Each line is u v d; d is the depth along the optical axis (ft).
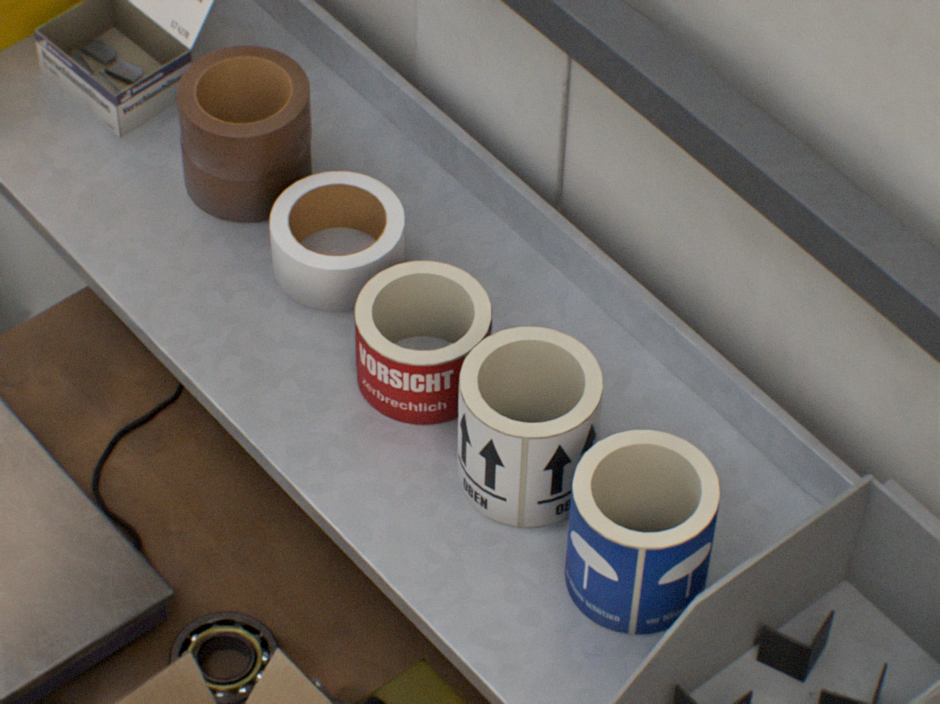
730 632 5.534
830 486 5.885
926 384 5.535
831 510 5.467
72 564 8.120
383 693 8.095
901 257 5.114
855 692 5.619
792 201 5.232
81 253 6.443
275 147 6.321
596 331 6.300
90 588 8.061
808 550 5.530
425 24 6.514
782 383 6.031
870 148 5.253
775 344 5.965
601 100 6.032
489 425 5.655
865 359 5.683
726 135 5.327
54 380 8.899
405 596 5.786
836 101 5.264
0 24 6.851
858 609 5.762
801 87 5.340
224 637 8.129
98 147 6.685
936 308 5.028
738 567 5.362
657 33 5.525
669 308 6.285
